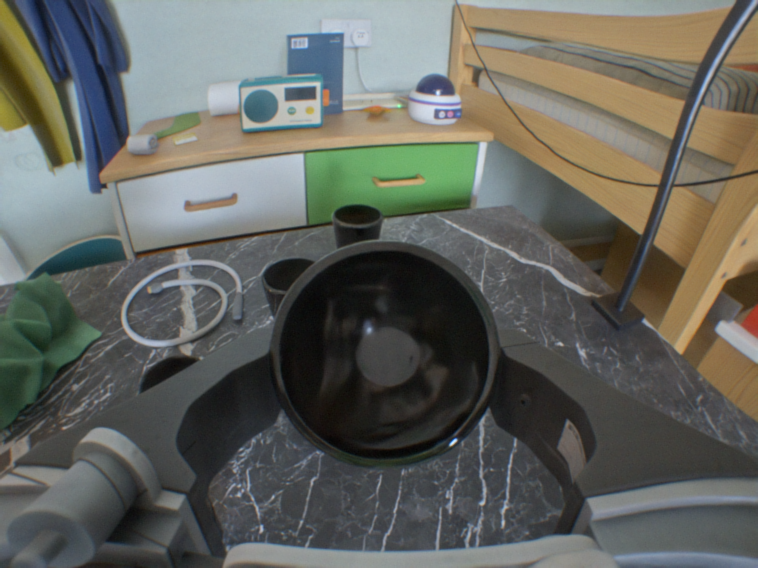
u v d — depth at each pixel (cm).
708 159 51.5
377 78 112.8
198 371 10.3
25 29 74.8
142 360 39.6
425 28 106.7
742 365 50.7
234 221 77.6
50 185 95.2
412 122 85.1
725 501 5.5
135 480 5.4
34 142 87.2
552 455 9.7
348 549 25.8
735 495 5.5
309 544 25.9
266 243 60.3
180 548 5.3
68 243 107.4
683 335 54.6
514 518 27.8
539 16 73.0
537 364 10.8
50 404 32.8
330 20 94.6
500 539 26.4
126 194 66.2
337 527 27.3
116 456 5.3
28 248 102.5
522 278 55.3
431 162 83.7
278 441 33.5
